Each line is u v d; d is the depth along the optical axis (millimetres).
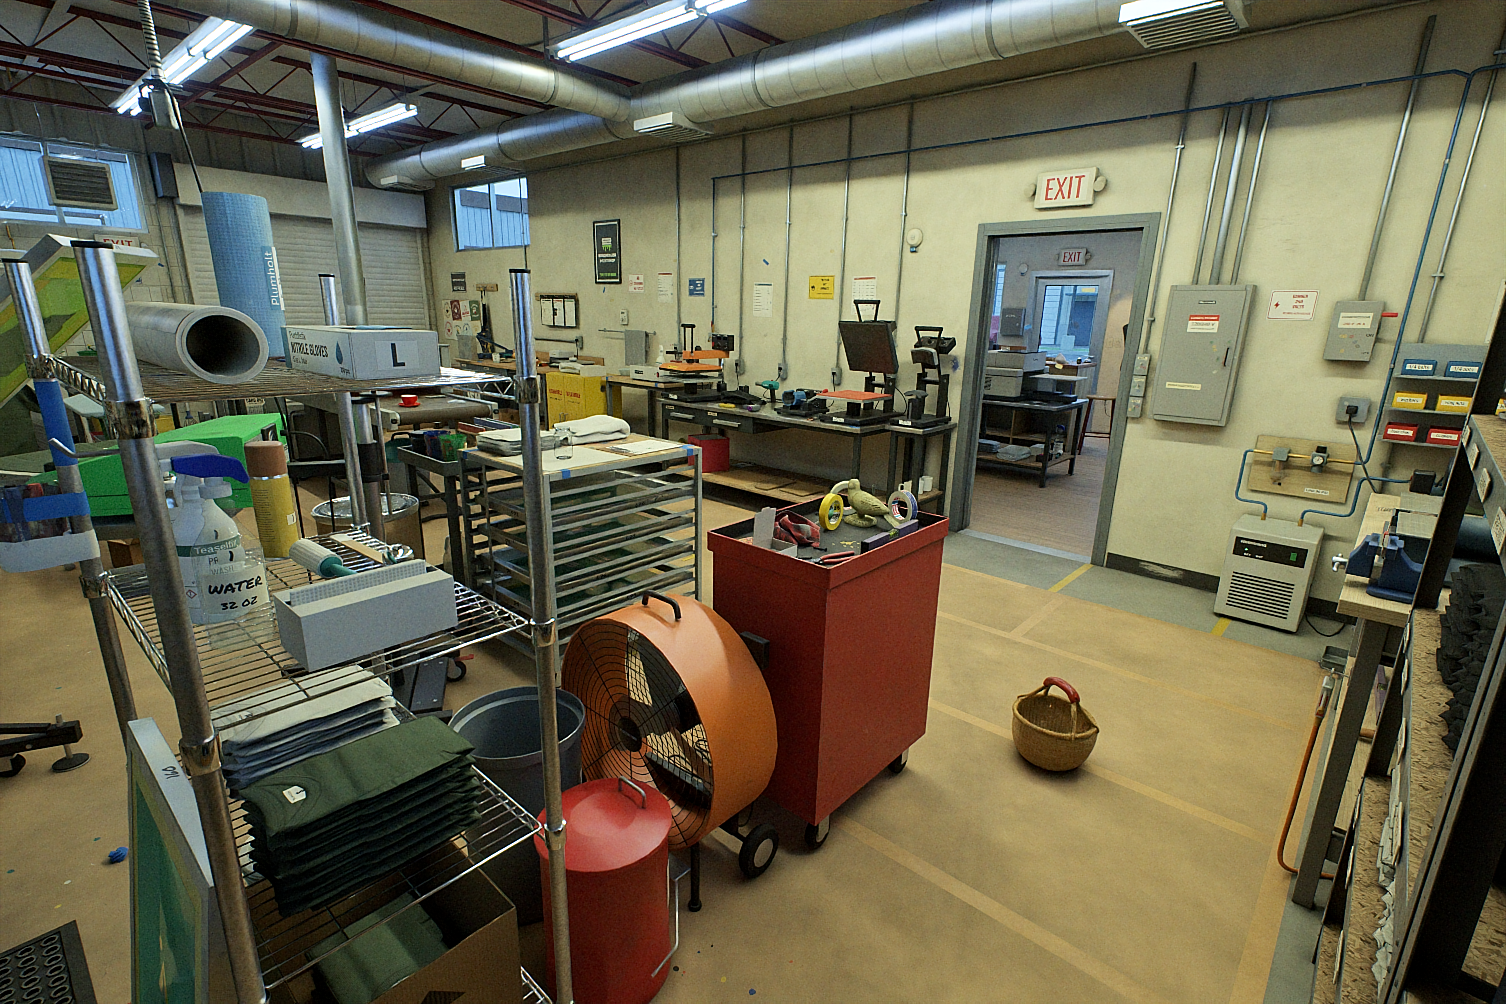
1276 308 3779
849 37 3915
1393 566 1782
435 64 4156
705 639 1895
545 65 4615
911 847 2164
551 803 1267
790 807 2110
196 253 7931
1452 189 3288
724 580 2117
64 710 2790
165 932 1198
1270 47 3610
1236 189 3768
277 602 1057
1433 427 3430
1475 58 3173
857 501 2347
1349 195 3516
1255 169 3692
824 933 1861
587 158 7222
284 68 6299
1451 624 1290
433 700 2616
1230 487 4065
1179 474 4222
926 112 4825
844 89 4141
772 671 2053
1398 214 3417
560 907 1329
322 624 1014
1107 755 2638
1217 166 3795
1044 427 9020
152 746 1286
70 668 3099
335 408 5105
